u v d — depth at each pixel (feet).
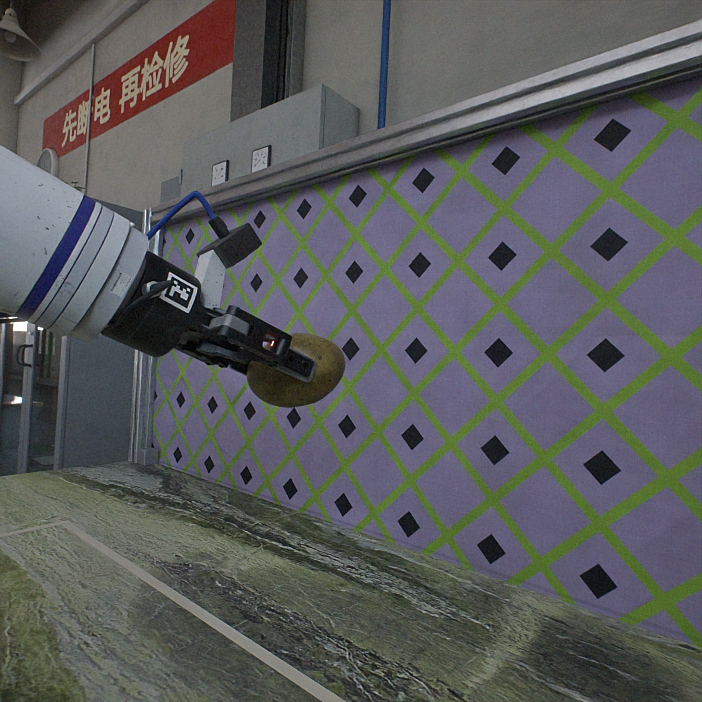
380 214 2.636
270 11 6.549
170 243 4.056
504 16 4.655
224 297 3.523
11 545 2.226
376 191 2.662
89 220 1.075
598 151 1.939
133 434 4.047
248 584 1.952
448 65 5.009
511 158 2.172
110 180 9.632
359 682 1.387
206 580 1.970
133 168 9.071
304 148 5.325
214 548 2.300
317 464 2.841
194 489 3.287
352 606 1.816
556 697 1.362
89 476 3.497
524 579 2.039
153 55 8.801
